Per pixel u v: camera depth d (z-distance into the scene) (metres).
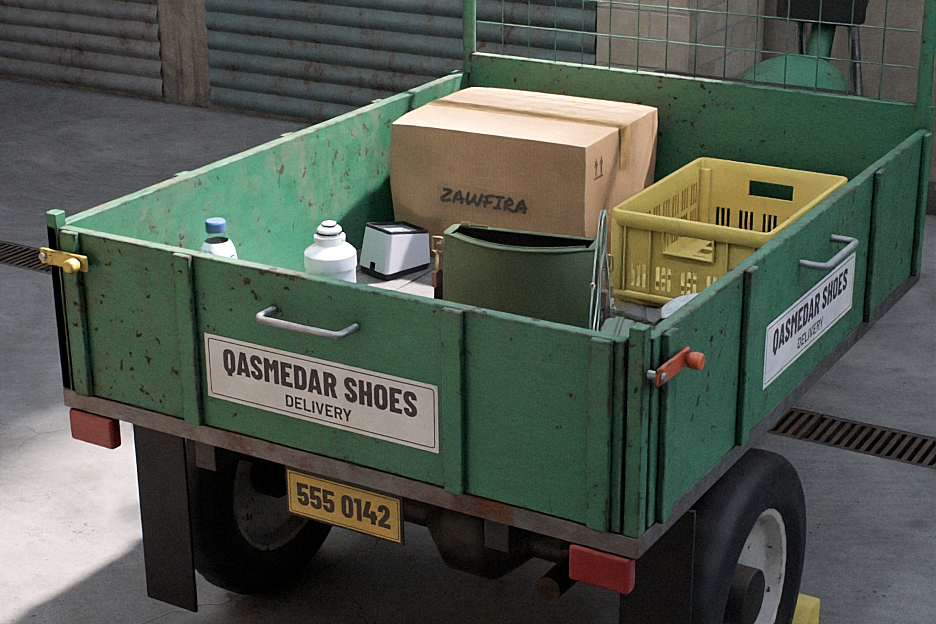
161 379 2.522
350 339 2.308
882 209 2.826
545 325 2.138
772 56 5.426
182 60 6.709
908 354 4.228
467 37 3.490
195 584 2.872
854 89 4.043
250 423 2.455
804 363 2.638
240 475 3.037
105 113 6.657
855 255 2.775
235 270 2.377
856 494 3.507
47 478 3.608
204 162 5.968
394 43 6.145
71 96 6.935
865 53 5.264
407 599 3.121
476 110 3.246
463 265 2.638
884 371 4.126
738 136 3.248
